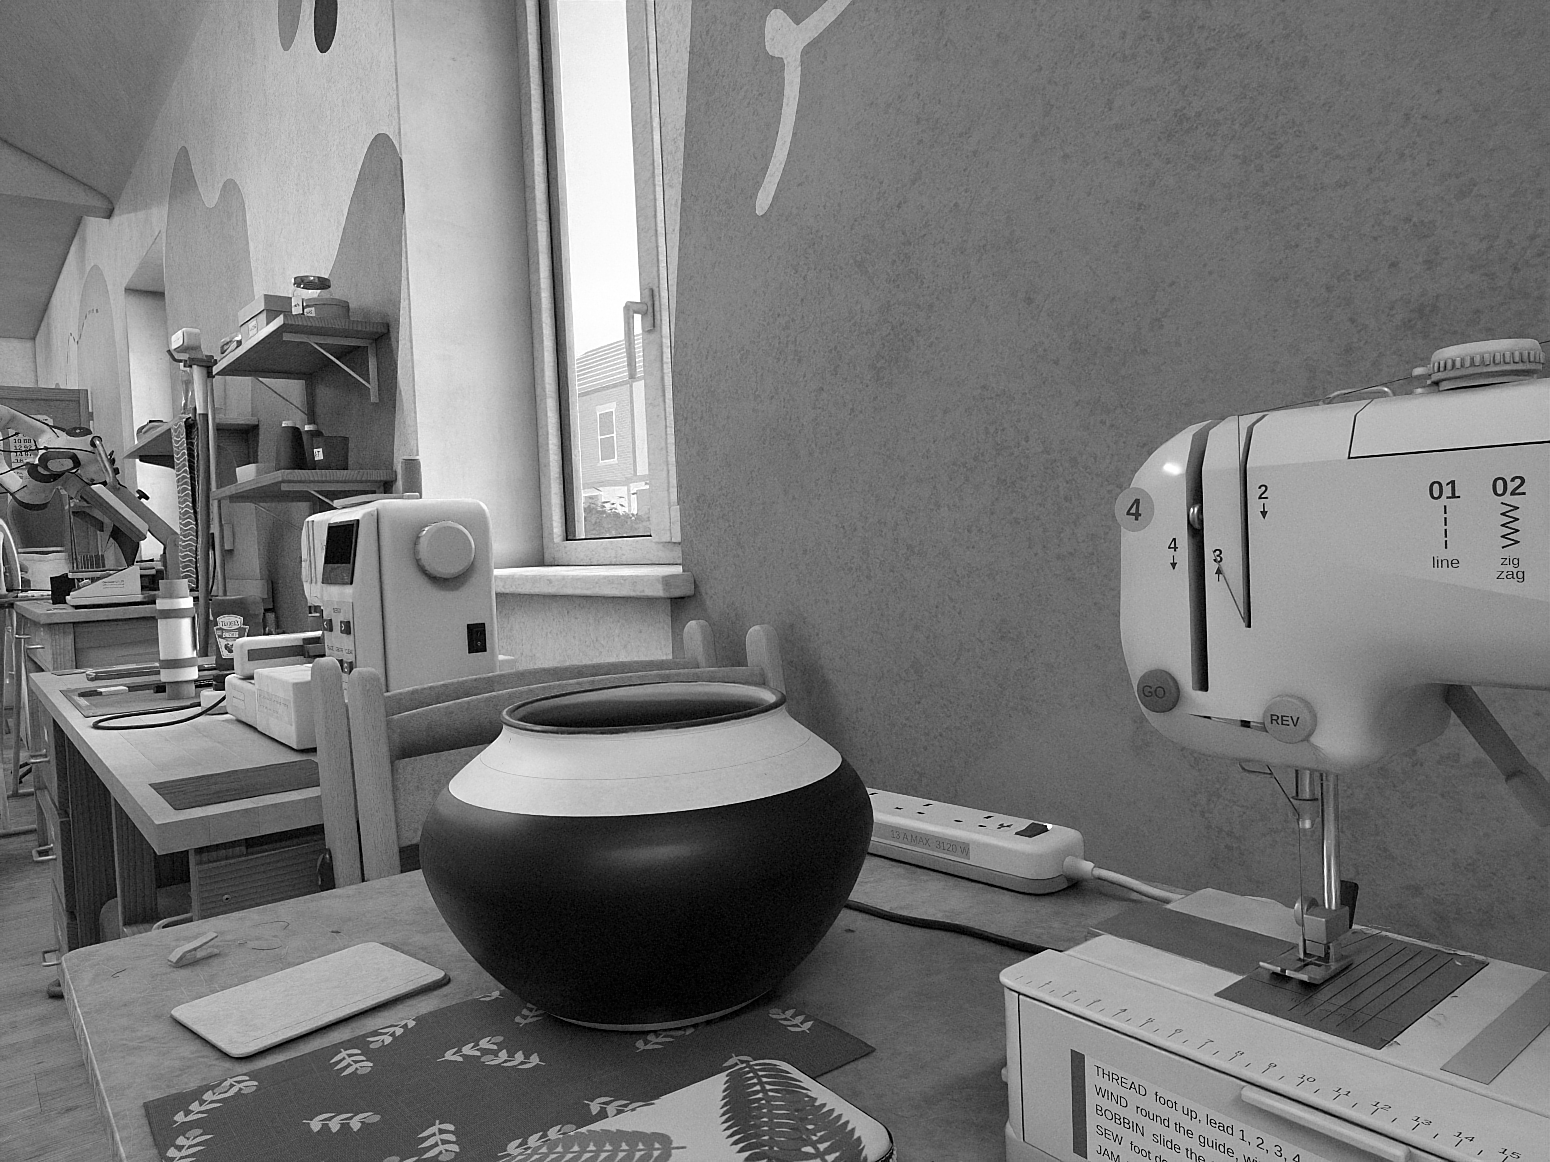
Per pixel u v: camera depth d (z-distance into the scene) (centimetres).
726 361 124.0
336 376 243.3
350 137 226.0
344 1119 46.2
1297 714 32.4
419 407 205.7
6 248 656.6
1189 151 77.5
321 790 98.4
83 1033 56.7
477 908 49.3
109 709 167.4
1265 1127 30.3
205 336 355.3
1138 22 80.1
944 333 97.2
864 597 107.6
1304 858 73.8
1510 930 64.2
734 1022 53.9
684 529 133.0
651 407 181.1
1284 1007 34.5
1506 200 62.2
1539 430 27.5
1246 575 34.0
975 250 93.8
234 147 308.3
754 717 54.4
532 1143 43.7
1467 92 63.5
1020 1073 37.8
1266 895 76.1
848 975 59.6
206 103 334.2
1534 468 27.5
